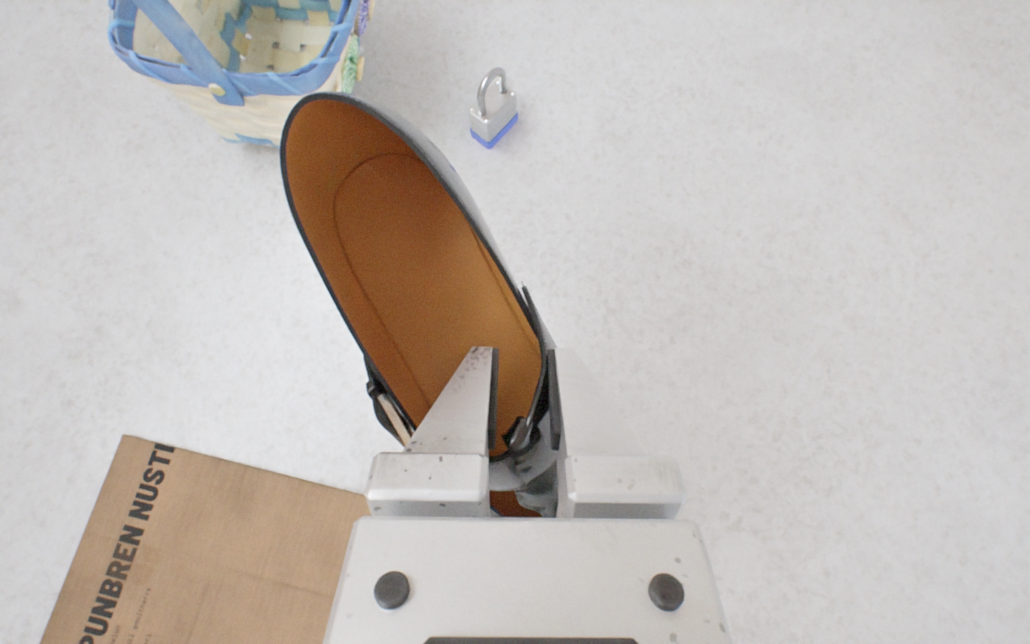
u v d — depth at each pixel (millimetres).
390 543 93
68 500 390
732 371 415
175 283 426
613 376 413
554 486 170
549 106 464
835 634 374
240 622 369
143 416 403
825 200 447
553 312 424
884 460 401
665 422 406
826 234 440
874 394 412
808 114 464
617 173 451
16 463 395
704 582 90
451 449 117
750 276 432
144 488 388
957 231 442
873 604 379
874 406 410
